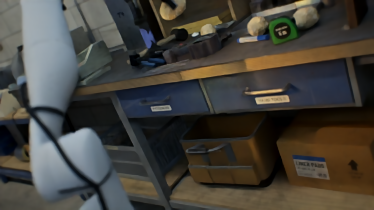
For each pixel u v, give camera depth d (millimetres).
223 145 1501
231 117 1746
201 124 1846
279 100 1078
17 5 2971
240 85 1134
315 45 909
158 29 1944
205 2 1876
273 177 1580
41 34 631
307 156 1371
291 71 1006
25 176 2917
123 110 1577
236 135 1791
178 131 2214
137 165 2146
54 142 515
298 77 1004
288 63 969
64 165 511
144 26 1512
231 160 1563
